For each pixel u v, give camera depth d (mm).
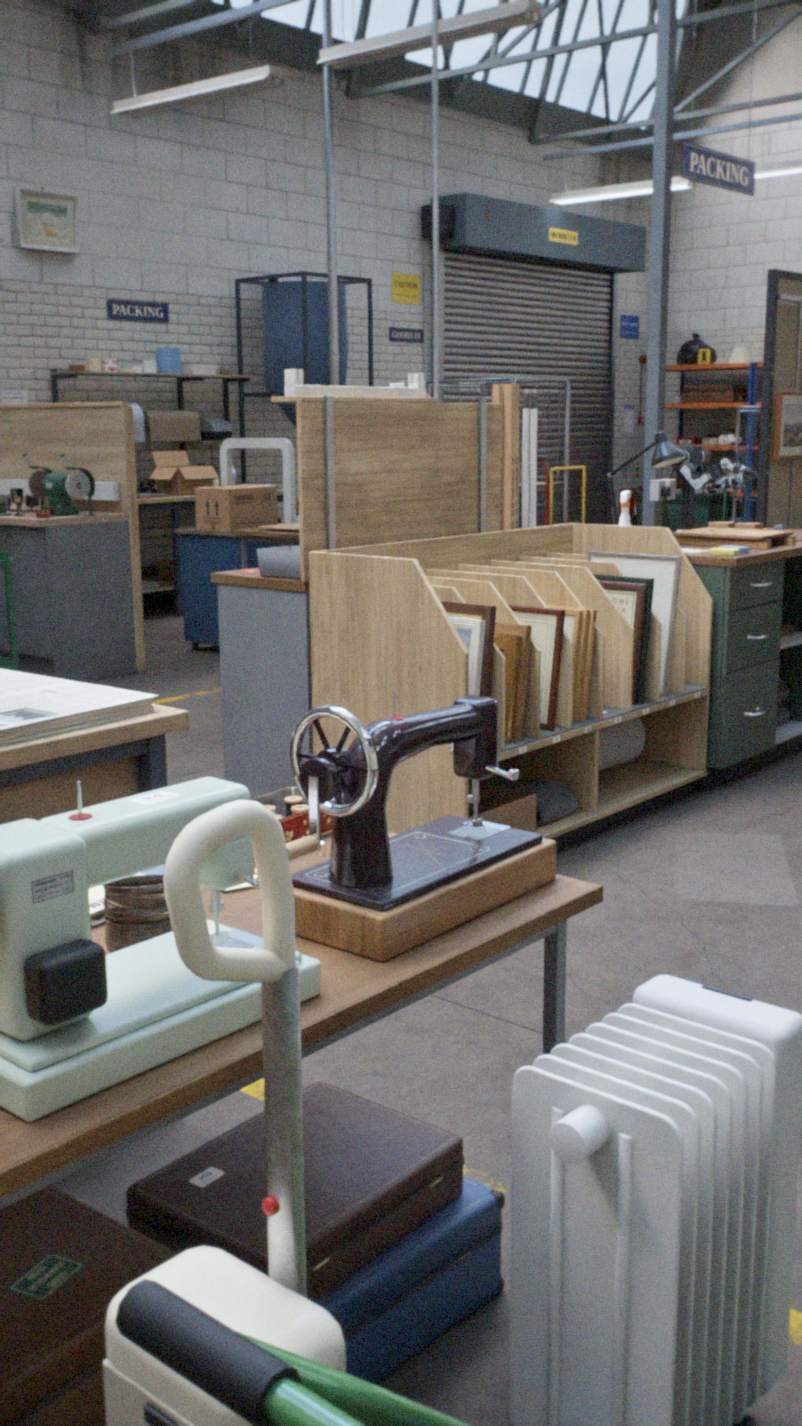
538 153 13789
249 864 1579
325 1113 2220
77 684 2723
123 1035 1415
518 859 1929
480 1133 2696
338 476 4343
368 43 7872
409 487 4613
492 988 3387
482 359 13449
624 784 4925
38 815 2468
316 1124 2186
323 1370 716
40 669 7552
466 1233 2101
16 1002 1355
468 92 12632
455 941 1783
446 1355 2055
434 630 3942
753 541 5249
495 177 13320
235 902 1936
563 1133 1578
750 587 5077
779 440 6266
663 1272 1583
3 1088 1343
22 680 2771
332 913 1751
